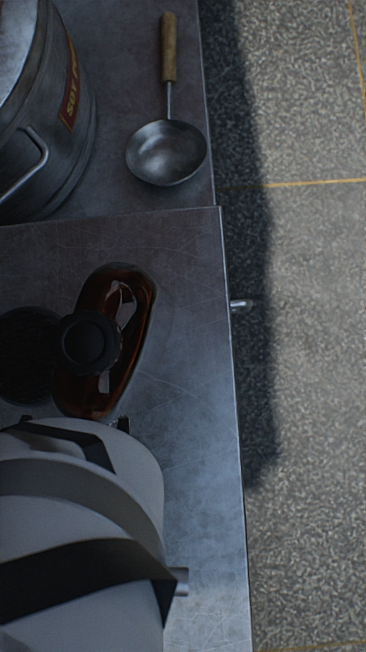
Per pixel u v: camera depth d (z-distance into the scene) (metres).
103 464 0.220
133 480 0.241
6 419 0.563
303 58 1.407
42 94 0.682
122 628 0.162
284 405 1.392
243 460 1.394
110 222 0.562
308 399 1.389
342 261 1.392
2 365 0.543
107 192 0.947
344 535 1.378
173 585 0.188
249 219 1.405
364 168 1.394
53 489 0.199
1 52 0.600
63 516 0.189
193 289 0.556
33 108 0.676
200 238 0.557
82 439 0.222
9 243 0.566
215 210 0.557
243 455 1.394
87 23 0.956
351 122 1.398
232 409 0.552
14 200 0.808
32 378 0.543
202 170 0.940
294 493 1.386
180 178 0.913
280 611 1.381
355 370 1.385
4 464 0.211
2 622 0.148
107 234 0.561
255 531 1.389
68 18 0.957
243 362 1.399
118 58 0.951
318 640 1.375
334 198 1.396
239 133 1.411
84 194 0.949
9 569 0.164
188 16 0.947
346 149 1.397
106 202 0.947
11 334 0.550
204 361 0.555
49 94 0.701
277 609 1.382
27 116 0.672
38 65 0.644
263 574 1.386
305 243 1.397
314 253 1.396
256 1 1.416
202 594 0.550
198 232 0.557
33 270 0.564
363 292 1.388
